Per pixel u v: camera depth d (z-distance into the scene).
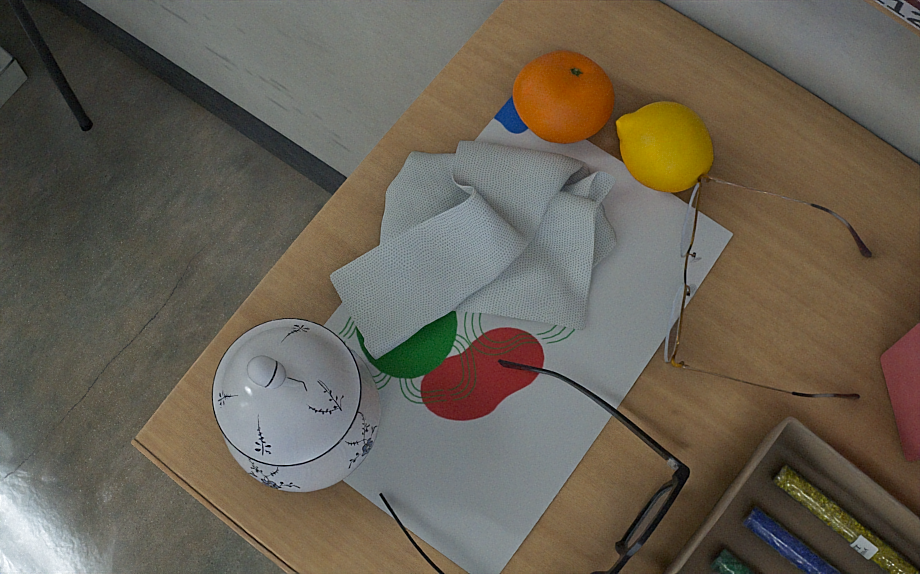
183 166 1.716
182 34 1.524
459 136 0.702
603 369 0.639
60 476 1.520
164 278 1.641
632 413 0.629
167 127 1.746
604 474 0.616
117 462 1.528
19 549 1.475
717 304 0.654
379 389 0.636
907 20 0.416
